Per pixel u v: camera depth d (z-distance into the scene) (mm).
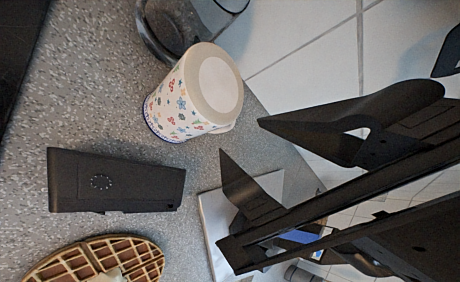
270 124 105
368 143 67
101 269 191
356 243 78
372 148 68
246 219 356
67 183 121
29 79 123
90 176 128
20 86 120
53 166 113
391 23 153
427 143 50
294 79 238
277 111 318
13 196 135
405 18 148
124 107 167
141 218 216
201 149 247
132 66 162
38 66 124
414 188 560
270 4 160
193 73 111
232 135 281
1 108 116
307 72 222
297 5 156
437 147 50
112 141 169
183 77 111
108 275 185
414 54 174
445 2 133
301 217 65
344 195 59
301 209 66
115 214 193
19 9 109
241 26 185
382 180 54
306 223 81
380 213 61
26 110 126
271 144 372
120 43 151
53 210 121
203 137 243
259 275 569
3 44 109
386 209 710
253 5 163
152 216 226
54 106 135
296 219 66
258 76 247
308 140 97
